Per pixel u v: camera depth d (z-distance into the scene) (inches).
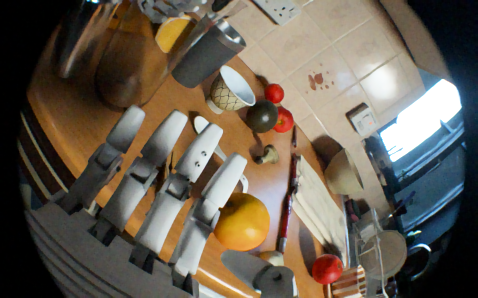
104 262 1.98
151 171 3.93
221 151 11.99
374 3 15.85
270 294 2.24
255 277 2.72
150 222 3.40
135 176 3.82
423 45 12.66
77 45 5.05
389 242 20.17
